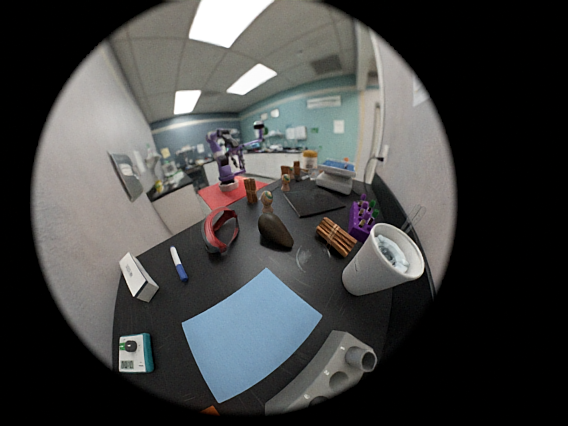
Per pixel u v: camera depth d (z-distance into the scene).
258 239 0.267
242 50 0.545
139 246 0.379
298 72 0.944
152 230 0.630
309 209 0.316
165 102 1.293
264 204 0.339
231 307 0.128
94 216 0.150
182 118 2.324
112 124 0.287
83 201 0.109
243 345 0.068
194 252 0.254
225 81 1.258
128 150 0.553
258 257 0.220
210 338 0.077
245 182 0.390
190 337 0.075
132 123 0.663
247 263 0.211
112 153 0.313
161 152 2.353
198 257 0.238
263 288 0.152
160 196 0.887
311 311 0.094
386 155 0.199
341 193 0.369
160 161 2.428
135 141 0.743
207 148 3.260
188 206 1.140
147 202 0.747
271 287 0.151
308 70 0.823
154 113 1.474
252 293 0.147
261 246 0.246
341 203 0.299
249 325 0.097
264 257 0.217
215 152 0.615
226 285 0.171
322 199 0.348
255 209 0.391
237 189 0.688
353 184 0.417
